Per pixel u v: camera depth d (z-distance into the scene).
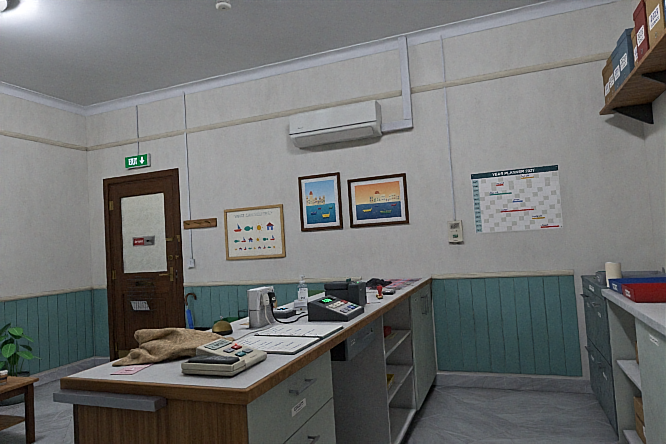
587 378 3.416
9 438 3.230
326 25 3.662
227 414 1.112
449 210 3.809
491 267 3.679
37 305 4.622
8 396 3.006
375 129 3.898
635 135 3.337
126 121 5.115
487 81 3.720
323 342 1.559
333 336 1.649
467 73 3.779
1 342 4.270
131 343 5.042
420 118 3.913
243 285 4.509
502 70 3.680
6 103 4.488
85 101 5.078
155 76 4.490
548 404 3.236
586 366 3.420
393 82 4.006
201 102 4.748
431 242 3.857
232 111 4.607
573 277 3.458
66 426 3.393
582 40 3.475
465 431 2.876
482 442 2.710
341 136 4.007
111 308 5.115
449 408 3.277
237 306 4.529
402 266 3.943
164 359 1.449
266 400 1.204
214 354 1.291
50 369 4.708
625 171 3.355
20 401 4.021
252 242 4.481
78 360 5.010
